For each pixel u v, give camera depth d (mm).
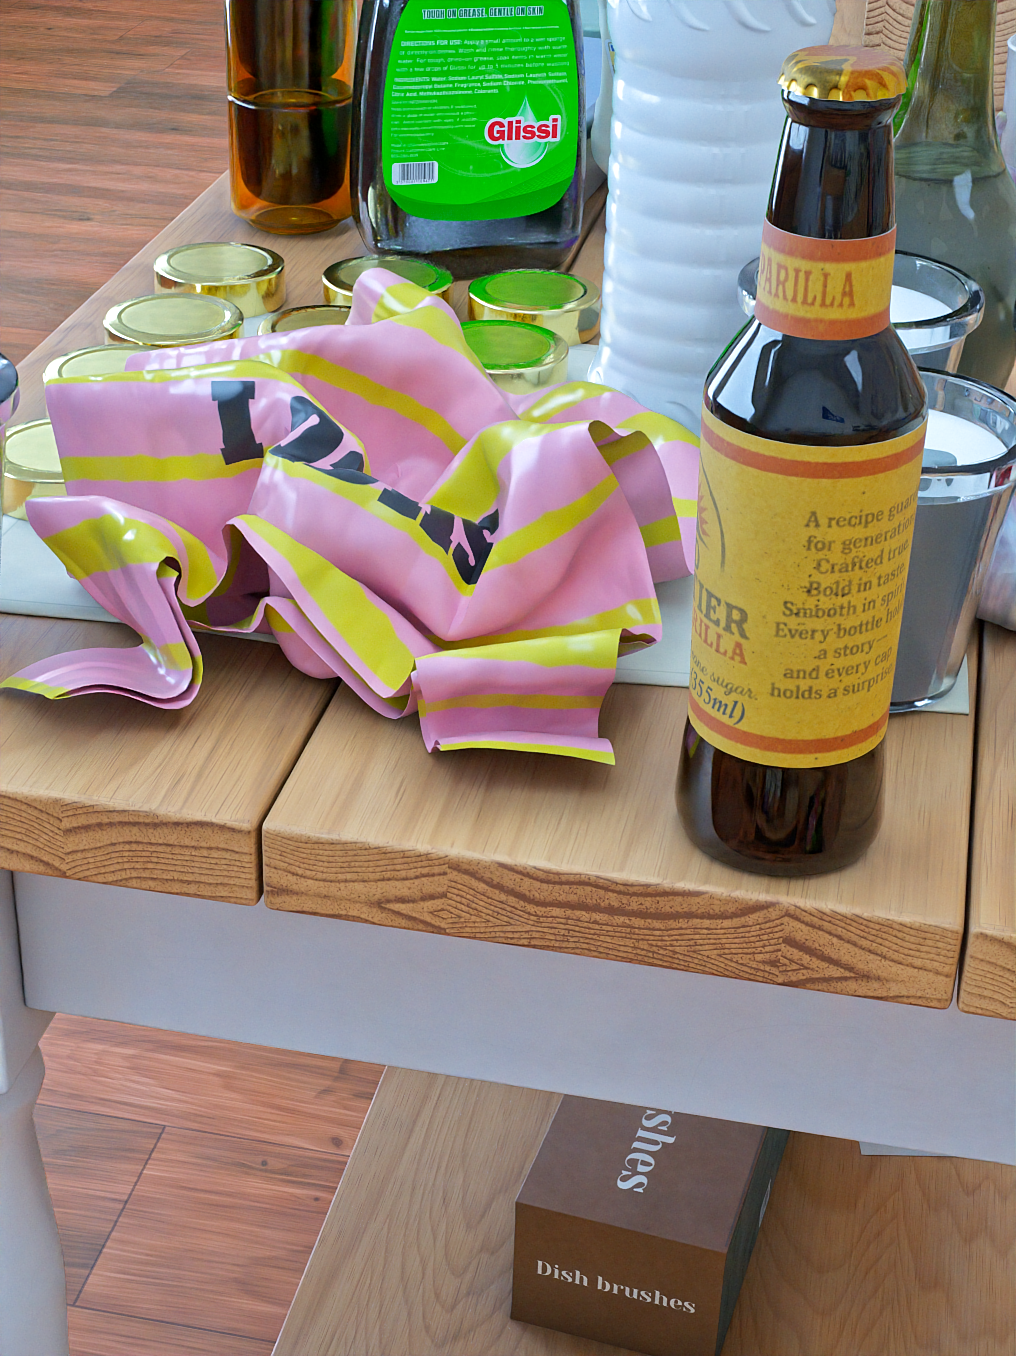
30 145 3859
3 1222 849
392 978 763
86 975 791
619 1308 1245
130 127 3970
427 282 1022
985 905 643
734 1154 1268
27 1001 803
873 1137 754
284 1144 1689
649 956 662
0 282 3272
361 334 796
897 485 595
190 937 773
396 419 820
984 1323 1283
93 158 3805
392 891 670
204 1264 1579
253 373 746
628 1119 1291
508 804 681
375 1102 1433
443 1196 1360
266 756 701
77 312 1029
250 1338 1520
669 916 653
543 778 695
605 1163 1259
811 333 579
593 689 692
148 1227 1608
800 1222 1350
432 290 1012
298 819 671
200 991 784
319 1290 1290
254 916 762
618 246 869
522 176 1066
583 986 748
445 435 820
